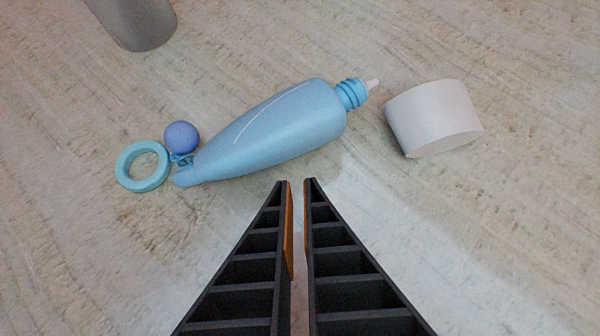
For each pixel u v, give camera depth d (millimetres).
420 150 175
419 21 232
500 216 172
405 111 175
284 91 170
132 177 199
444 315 156
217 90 221
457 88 175
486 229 170
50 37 255
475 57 216
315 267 105
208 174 159
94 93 228
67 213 192
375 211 179
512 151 187
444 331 153
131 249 181
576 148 185
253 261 104
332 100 156
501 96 202
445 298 159
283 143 154
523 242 166
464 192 179
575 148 185
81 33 254
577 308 152
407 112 174
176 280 172
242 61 230
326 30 236
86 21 259
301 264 170
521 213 172
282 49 231
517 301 156
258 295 96
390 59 220
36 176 204
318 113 154
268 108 162
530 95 201
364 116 204
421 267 165
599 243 163
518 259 163
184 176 164
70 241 185
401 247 170
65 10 267
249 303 98
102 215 190
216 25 246
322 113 154
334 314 84
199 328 85
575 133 188
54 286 176
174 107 218
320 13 243
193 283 171
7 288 177
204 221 184
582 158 182
